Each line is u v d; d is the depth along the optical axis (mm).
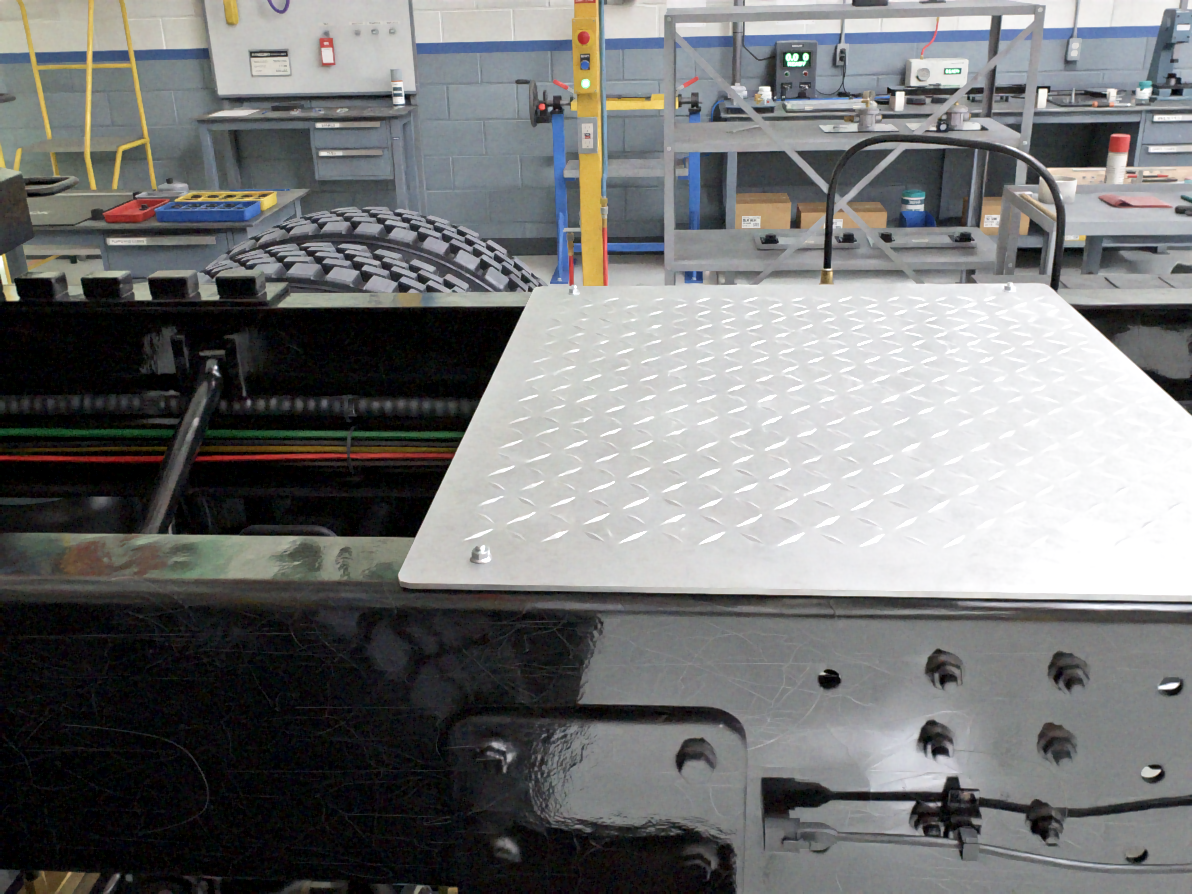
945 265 4265
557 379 1284
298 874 987
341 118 6237
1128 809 893
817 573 865
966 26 6234
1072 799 893
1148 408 1154
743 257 4402
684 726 880
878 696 870
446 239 2328
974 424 1129
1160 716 857
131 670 915
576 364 1331
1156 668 842
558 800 918
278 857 981
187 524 1966
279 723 924
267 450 1742
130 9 6543
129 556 932
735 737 881
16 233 1499
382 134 6254
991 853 880
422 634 880
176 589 889
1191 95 5782
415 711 909
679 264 4342
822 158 6567
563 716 891
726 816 911
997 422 1132
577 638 871
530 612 865
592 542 921
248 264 1990
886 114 5685
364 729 920
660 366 1316
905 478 1017
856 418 1152
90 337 1741
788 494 994
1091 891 927
